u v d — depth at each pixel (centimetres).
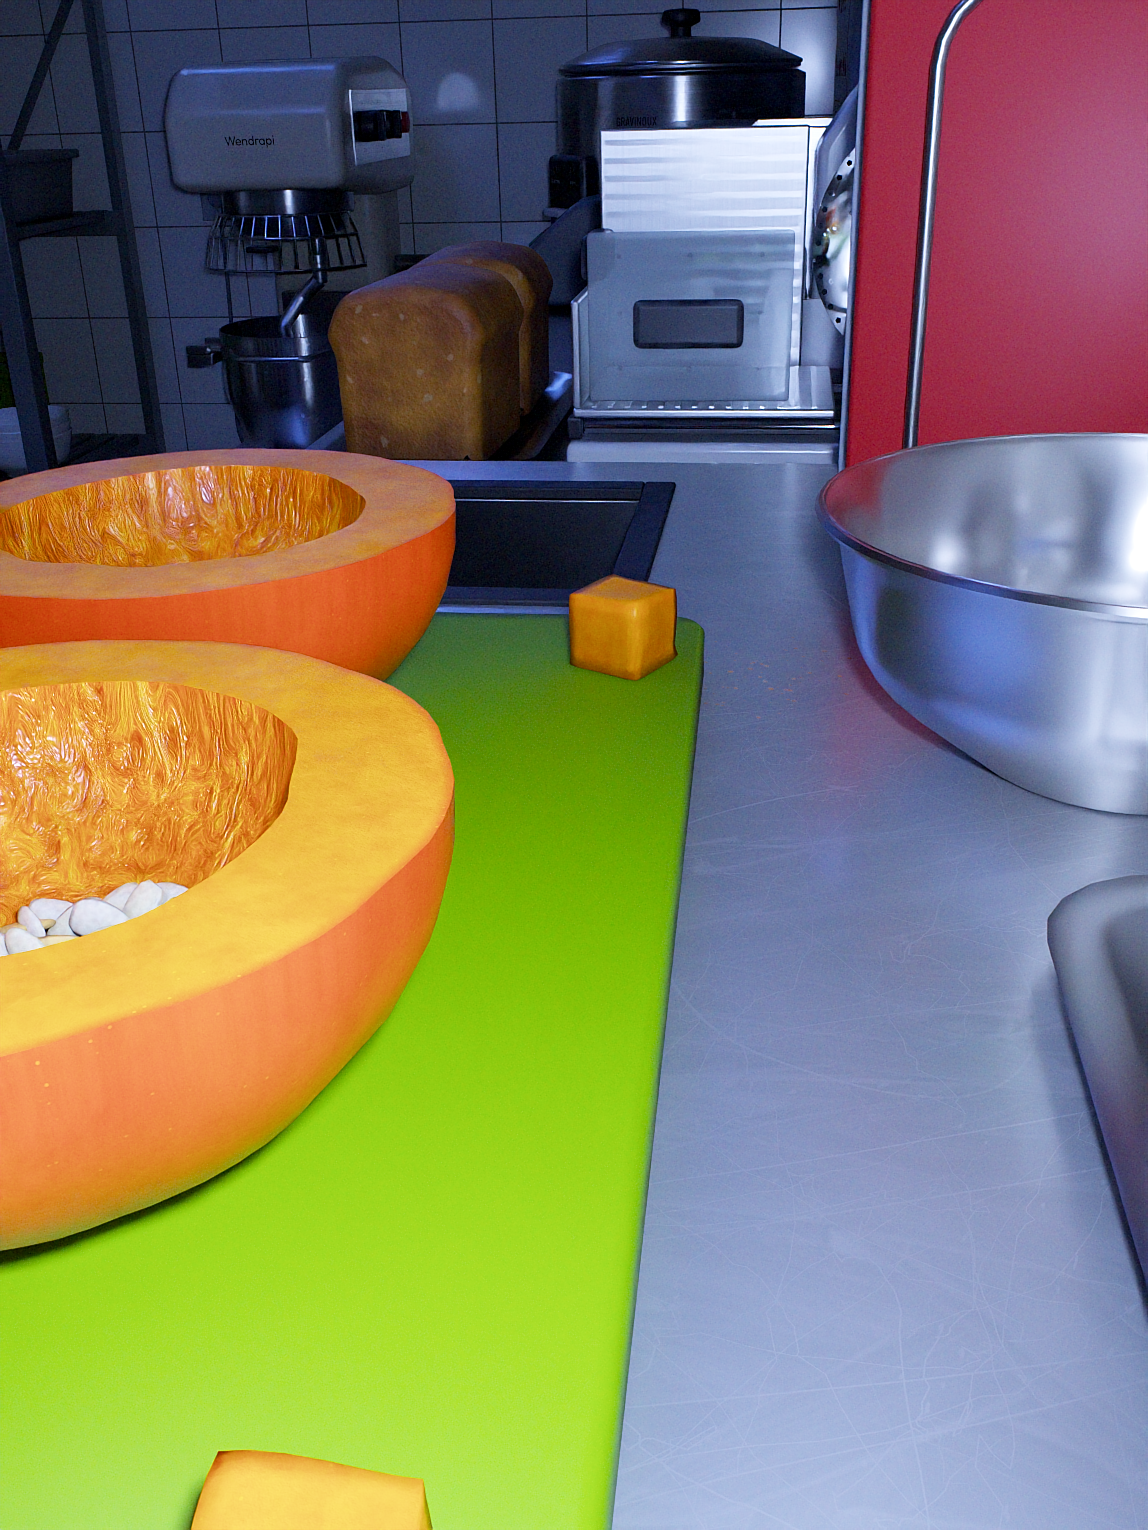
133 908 29.2
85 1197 21.3
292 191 201.6
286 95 193.3
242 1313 24.3
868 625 44.0
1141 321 59.2
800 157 101.9
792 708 52.1
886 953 37.4
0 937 27.9
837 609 61.6
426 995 32.7
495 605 63.2
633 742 44.9
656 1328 26.4
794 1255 27.9
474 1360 23.3
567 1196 26.7
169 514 48.6
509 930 35.1
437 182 240.1
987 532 53.5
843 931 38.4
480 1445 21.8
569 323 163.9
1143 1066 30.7
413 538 40.2
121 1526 20.7
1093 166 57.0
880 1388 25.0
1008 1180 29.6
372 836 24.2
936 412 61.8
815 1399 24.8
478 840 39.3
